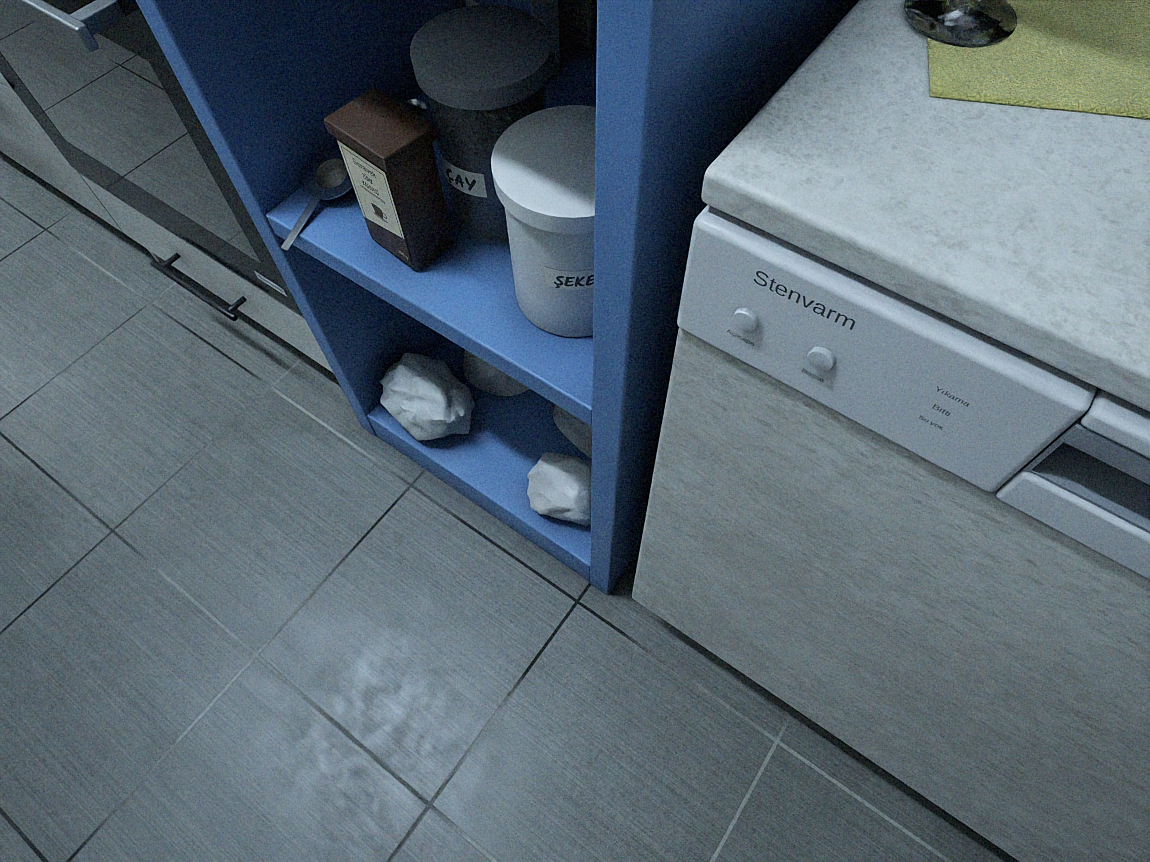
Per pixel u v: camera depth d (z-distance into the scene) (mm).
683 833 976
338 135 682
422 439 1158
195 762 1026
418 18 878
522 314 759
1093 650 481
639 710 1055
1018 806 744
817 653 767
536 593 1143
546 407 1225
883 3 460
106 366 1370
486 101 644
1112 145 392
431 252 782
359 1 797
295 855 968
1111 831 659
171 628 1121
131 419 1311
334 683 1078
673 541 779
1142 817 606
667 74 388
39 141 1271
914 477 461
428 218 746
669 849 967
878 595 599
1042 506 407
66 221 1561
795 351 436
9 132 1353
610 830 979
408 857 966
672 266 563
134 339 1401
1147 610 423
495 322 754
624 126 409
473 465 1172
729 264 415
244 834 981
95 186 1267
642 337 593
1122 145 392
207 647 1106
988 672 584
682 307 470
